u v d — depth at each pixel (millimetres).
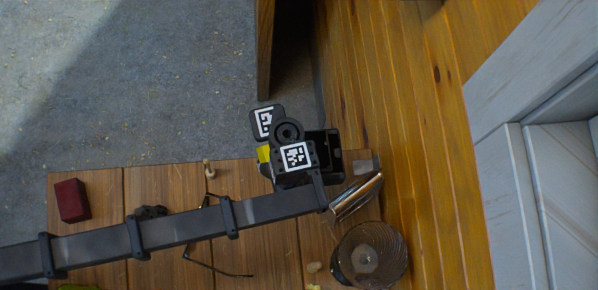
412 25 783
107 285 959
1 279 545
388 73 940
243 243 1009
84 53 1888
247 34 1967
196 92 1882
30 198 1712
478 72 531
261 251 1008
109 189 1014
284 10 2011
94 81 1859
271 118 777
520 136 480
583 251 444
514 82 457
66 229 981
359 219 1043
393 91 918
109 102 1842
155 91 1870
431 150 748
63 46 1888
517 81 451
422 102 771
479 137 542
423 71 755
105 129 1811
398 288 972
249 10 1995
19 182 1724
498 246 510
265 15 1309
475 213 607
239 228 608
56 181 1007
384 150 1009
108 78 1868
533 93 425
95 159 1777
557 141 474
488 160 524
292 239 1020
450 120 668
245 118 1868
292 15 2008
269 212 605
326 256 1016
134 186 1020
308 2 1890
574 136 477
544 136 474
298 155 613
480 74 527
